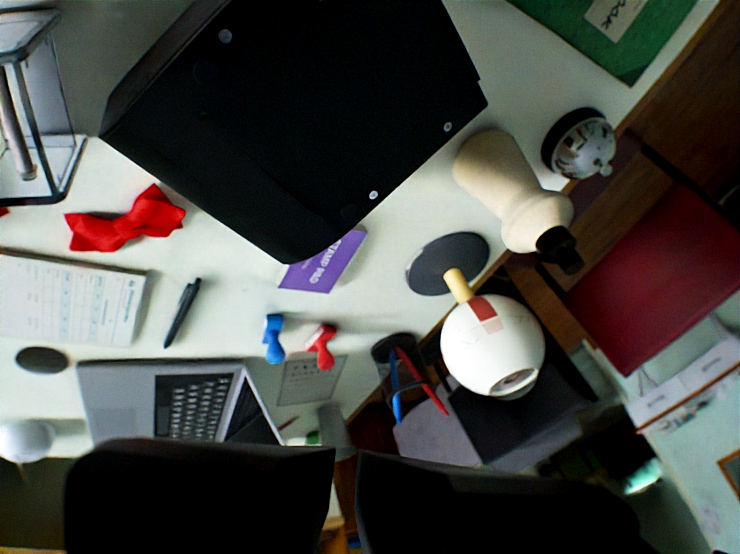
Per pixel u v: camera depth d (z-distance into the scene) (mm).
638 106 448
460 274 543
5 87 212
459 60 231
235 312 521
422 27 210
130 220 367
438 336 1262
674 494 5672
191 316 504
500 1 321
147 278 438
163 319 493
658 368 2531
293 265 466
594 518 53
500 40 347
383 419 2648
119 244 382
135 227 373
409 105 236
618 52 367
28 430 557
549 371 1066
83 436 651
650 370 2573
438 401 630
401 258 533
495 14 328
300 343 616
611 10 332
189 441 63
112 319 457
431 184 452
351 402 830
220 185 226
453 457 1921
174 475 51
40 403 550
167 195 372
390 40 208
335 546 2063
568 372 1043
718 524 2023
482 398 1216
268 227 256
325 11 187
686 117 1546
